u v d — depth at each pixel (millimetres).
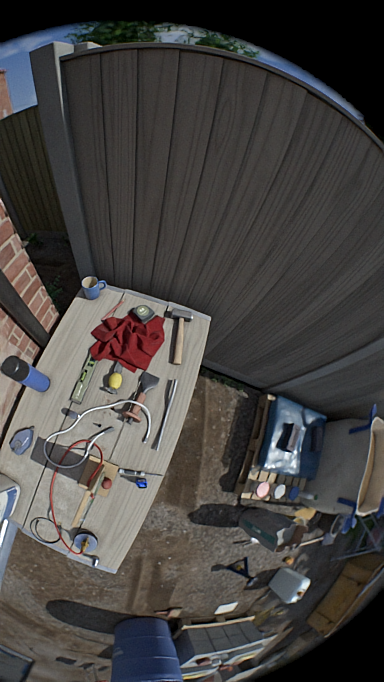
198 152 298
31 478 646
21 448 660
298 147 129
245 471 1271
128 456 686
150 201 524
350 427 842
